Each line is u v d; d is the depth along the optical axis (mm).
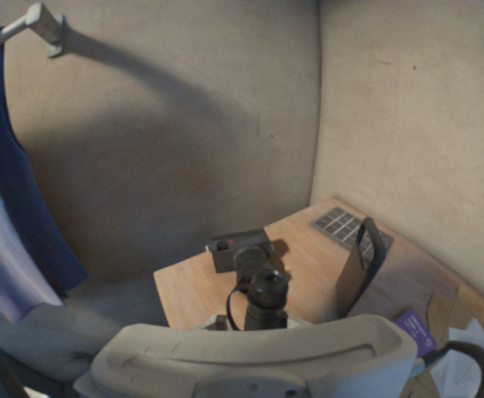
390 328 81
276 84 430
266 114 460
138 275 481
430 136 281
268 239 352
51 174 263
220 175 478
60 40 151
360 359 70
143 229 432
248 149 484
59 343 402
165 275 372
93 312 443
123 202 378
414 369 51
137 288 496
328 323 115
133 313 532
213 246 344
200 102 368
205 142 418
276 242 444
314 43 414
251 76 390
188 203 467
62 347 414
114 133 307
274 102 454
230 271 376
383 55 292
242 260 324
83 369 517
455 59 136
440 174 284
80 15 146
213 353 94
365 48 322
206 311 303
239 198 544
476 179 197
